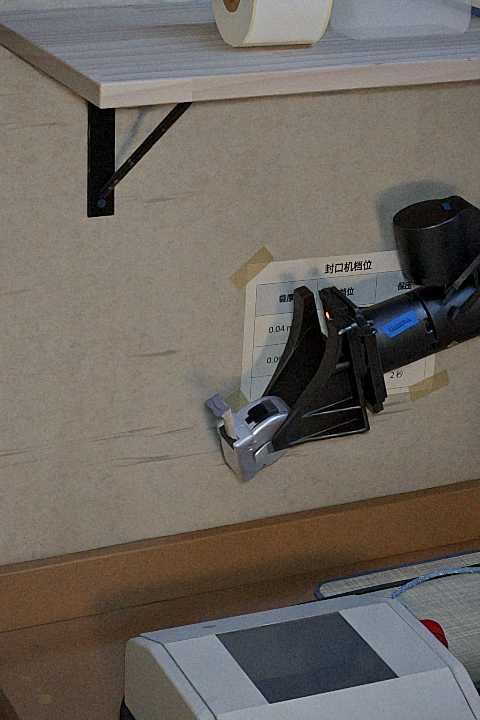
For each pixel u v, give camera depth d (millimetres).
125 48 1326
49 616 1643
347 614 1345
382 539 1778
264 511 1740
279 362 1517
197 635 1313
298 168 1621
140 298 1600
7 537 1628
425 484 1813
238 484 1715
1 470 1601
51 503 1635
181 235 1595
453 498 1798
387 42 1378
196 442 1678
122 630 1640
